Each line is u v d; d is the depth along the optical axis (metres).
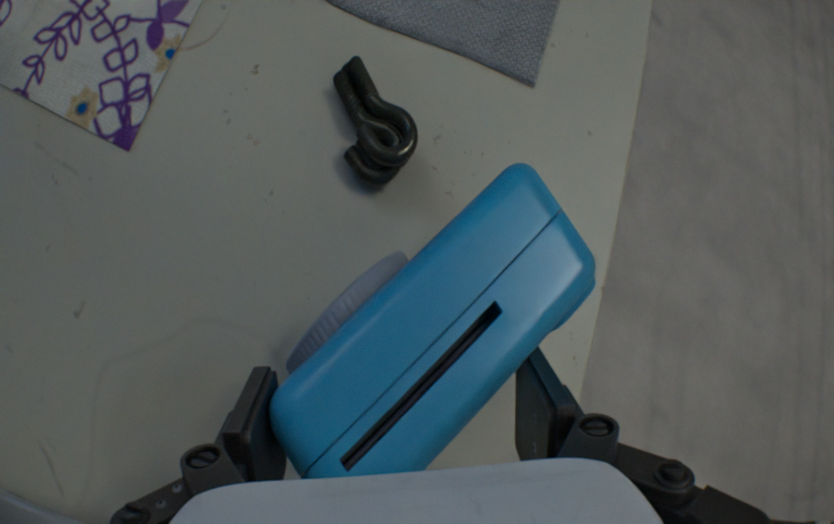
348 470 0.152
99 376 0.258
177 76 0.299
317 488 0.101
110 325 0.264
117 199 0.279
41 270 0.265
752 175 1.286
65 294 0.264
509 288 0.161
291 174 0.294
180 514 0.094
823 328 1.219
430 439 0.149
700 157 1.273
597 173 0.316
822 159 1.345
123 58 0.295
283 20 0.314
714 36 1.374
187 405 0.261
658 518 0.086
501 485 0.097
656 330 1.156
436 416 0.150
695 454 1.104
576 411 0.146
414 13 0.323
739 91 1.343
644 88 1.294
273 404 0.150
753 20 1.419
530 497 0.092
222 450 0.128
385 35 0.319
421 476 0.103
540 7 0.336
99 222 0.275
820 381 1.184
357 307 0.189
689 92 1.313
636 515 0.085
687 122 1.291
